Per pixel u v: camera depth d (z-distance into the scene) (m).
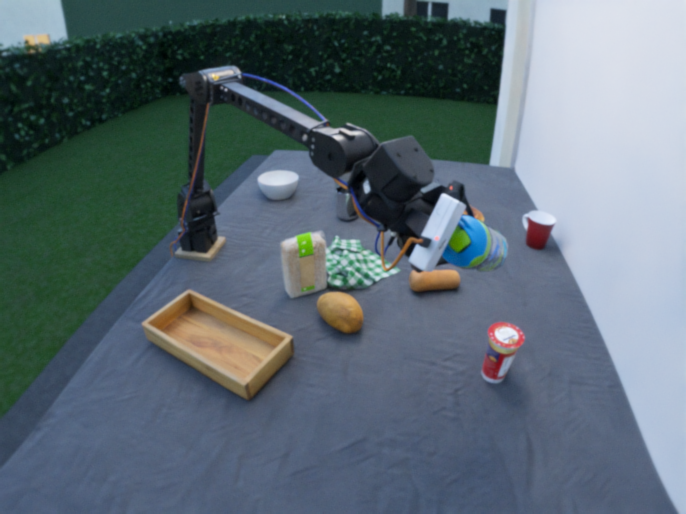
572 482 0.561
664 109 0.635
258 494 0.567
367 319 0.935
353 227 1.313
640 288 0.719
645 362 0.662
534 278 1.078
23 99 4.426
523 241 1.254
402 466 0.617
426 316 0.945
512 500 0.549
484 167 1.848
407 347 0.858
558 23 1.196
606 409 0.685
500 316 0.943
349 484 0.589
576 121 1.101
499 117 2.665
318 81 7.526
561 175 1.233
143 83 7.240
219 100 0.758
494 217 1.396
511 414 0.699
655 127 0.671
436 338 0.881
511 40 2.286
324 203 1.466
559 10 1.173
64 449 0.586
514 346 0.703
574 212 1.115
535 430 0.663
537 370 0.790
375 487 0.585
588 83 0.996
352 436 0.669
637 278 0.736
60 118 5.222
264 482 0.587
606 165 0.907
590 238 0.993
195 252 1.143
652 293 0.671
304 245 0.932
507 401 0.726
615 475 0.559
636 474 0.554
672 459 0.524
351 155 0.543
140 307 0.949
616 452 0.598
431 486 0.583
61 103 5.172
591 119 0.991
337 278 1.056
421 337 0.885
